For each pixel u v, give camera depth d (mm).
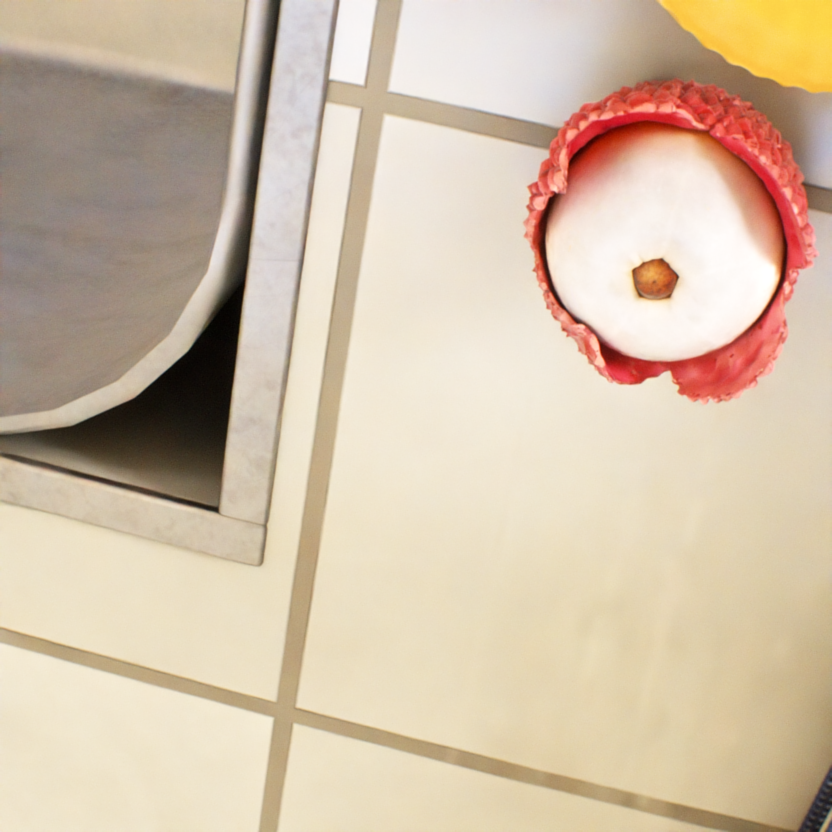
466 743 306
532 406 276
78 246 367
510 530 286
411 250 270
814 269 257
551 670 296
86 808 332
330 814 320
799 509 273
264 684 310
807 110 247
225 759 319
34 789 333
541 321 270
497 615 294
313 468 289
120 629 312
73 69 461
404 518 290
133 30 457
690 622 286
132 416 321
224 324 676
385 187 266
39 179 395
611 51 250
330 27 257
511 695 300
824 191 251
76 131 423
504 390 276
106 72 460
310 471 290
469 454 282
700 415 270
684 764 298
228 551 299
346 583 297
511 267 267
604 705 297
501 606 293
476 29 253
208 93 456
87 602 311
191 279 334
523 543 287
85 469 303
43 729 326
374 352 278
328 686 307
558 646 294
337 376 281
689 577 283
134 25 457
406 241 269
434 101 259
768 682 288
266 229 272
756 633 284
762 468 272
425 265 270
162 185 401
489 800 310
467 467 283
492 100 257
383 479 287
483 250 267
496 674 299
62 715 324
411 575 294
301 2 256
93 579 309
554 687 297
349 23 257
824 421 266
